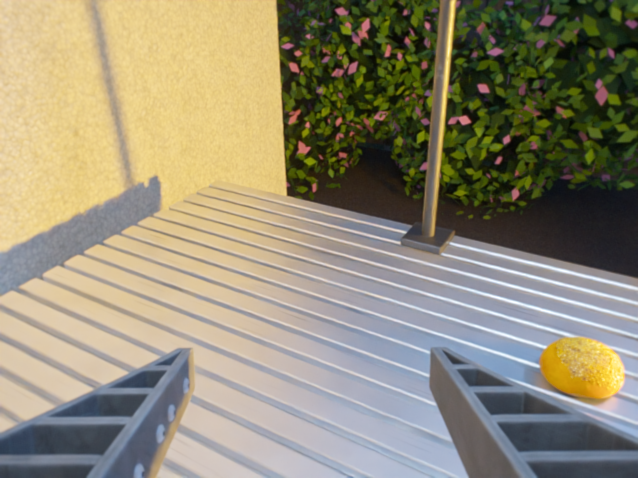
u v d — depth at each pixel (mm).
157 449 107
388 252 768
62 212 898
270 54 1335
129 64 956
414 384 544
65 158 881
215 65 1161
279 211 886
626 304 663
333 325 641
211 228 839
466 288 688
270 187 1467
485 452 96
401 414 510
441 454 471
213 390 541
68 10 831
